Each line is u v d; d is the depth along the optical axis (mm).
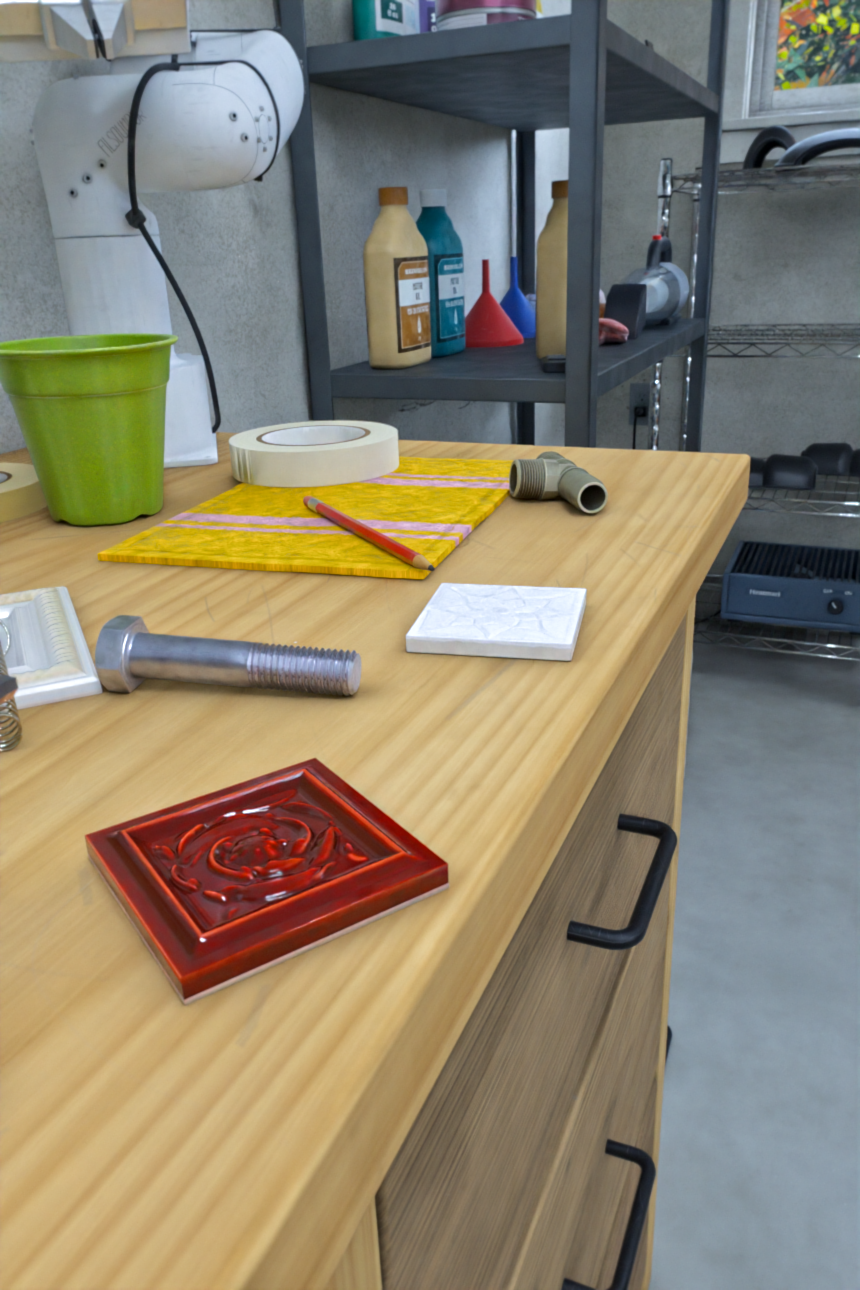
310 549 558
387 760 338
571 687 387
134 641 391
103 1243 178
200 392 826
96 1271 173
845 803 1977
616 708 409
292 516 629
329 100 1335
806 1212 1163
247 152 743
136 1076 213
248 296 1218
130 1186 188
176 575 539
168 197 1064
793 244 2475
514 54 1121
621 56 1171
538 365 1348
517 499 667
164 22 605
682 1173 1217
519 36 1099
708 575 2817
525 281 2070
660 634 486
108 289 769
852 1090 1324
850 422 2569
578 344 1190
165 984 239
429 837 294
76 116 726
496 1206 443
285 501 668
